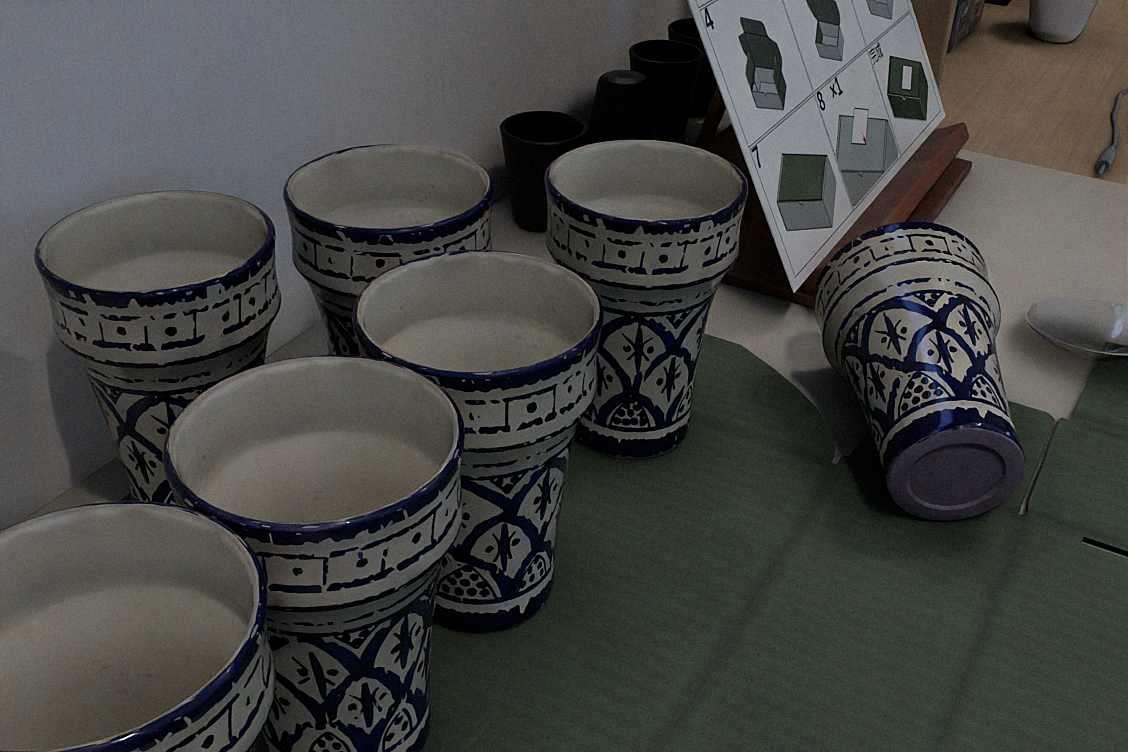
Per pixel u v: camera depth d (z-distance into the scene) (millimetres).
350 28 571
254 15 513
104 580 304
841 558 464
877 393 489
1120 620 440
